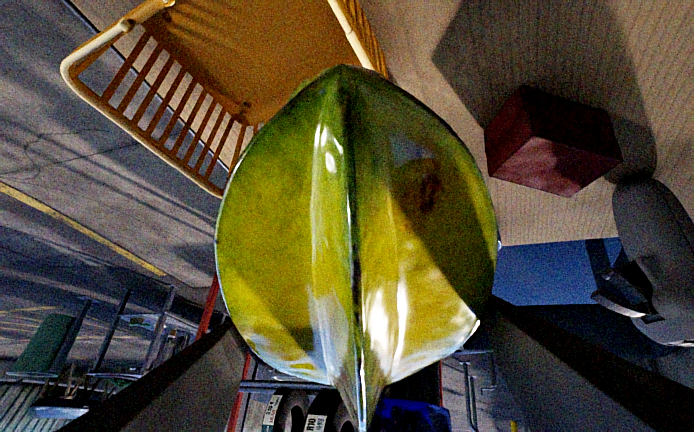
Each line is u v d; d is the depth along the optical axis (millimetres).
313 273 86
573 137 276
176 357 87
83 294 3932
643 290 302
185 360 85
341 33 267
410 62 284
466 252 86
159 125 1677
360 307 65
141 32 287
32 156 1978
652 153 338
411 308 97
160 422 73
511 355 88
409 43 271
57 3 1267
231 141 377
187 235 2555
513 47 266
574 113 290
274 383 1915
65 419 8783
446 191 77
